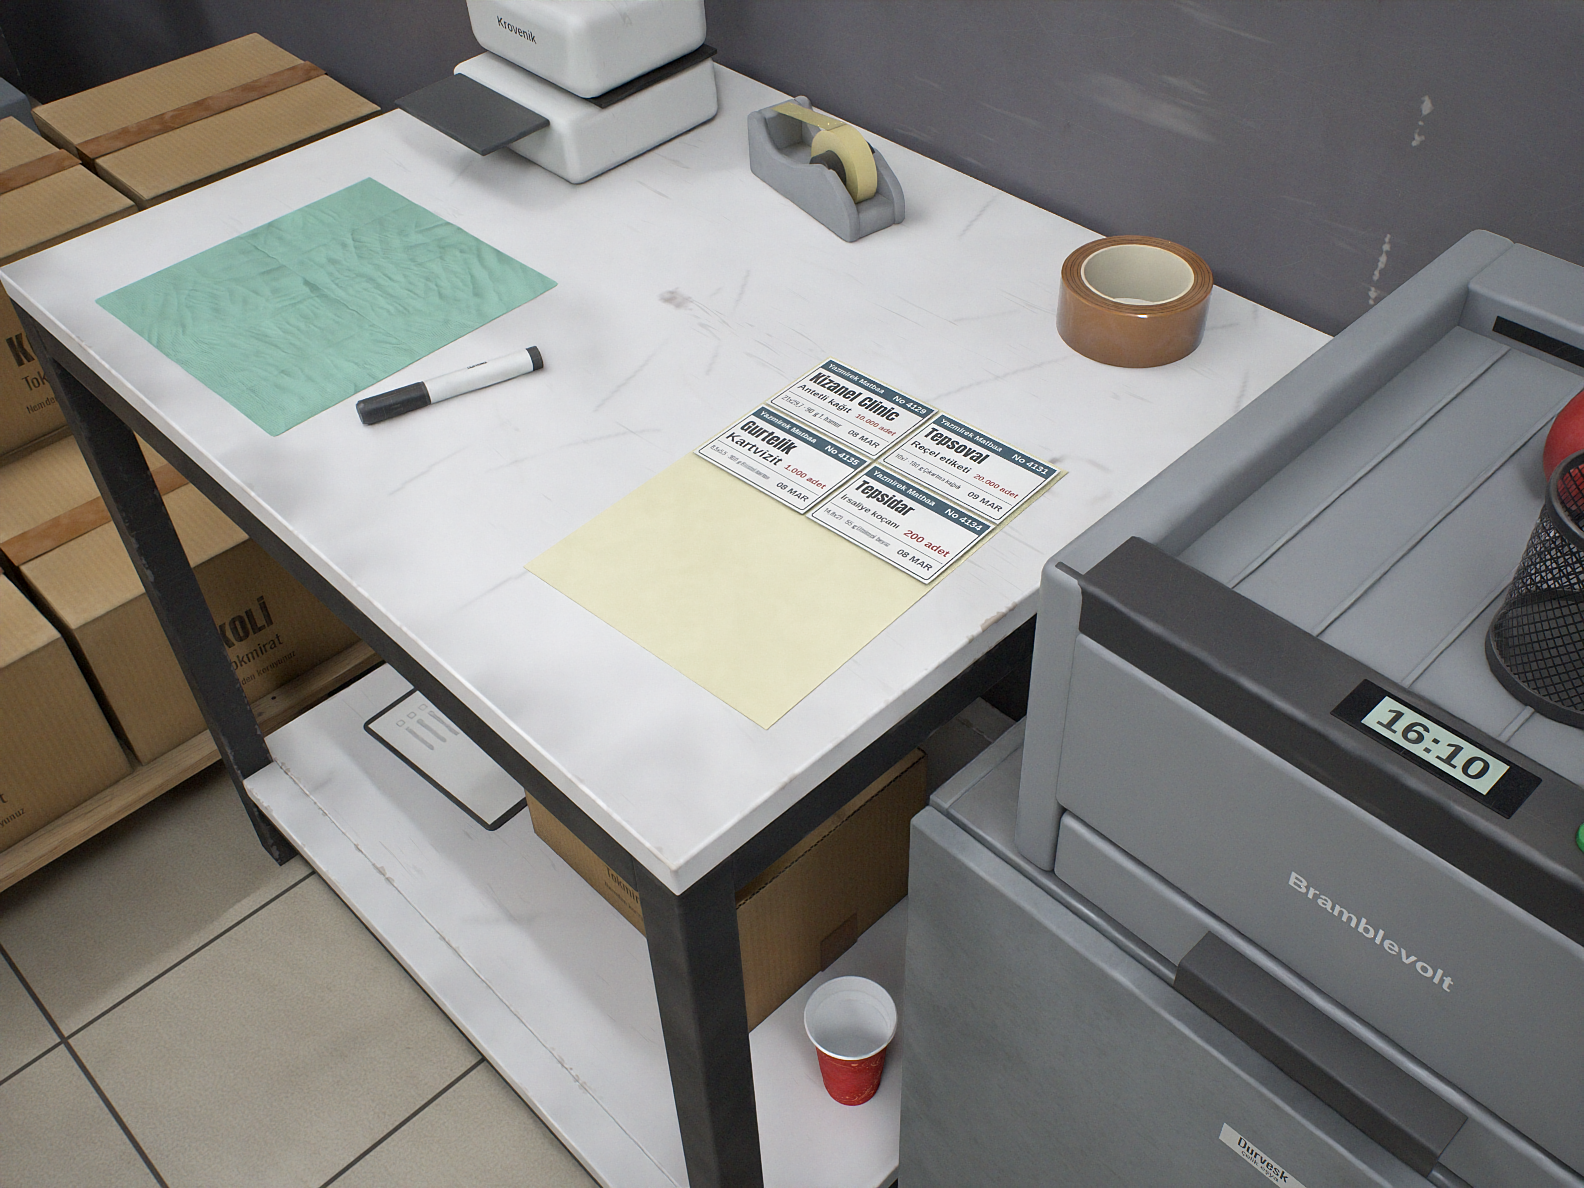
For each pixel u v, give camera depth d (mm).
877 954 1459
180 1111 1541
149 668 1623
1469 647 709
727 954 876
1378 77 993
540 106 1281
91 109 1879
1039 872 873
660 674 886
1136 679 711
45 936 1697
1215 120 1100
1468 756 625
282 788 1632
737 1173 1051
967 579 935
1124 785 763
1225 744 688
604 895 1506
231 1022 1611
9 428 1731
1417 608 728
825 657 890
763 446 1032
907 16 1268
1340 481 796
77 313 1182
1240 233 1133
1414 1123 695
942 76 1273
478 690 881
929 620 910
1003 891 869
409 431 1061
